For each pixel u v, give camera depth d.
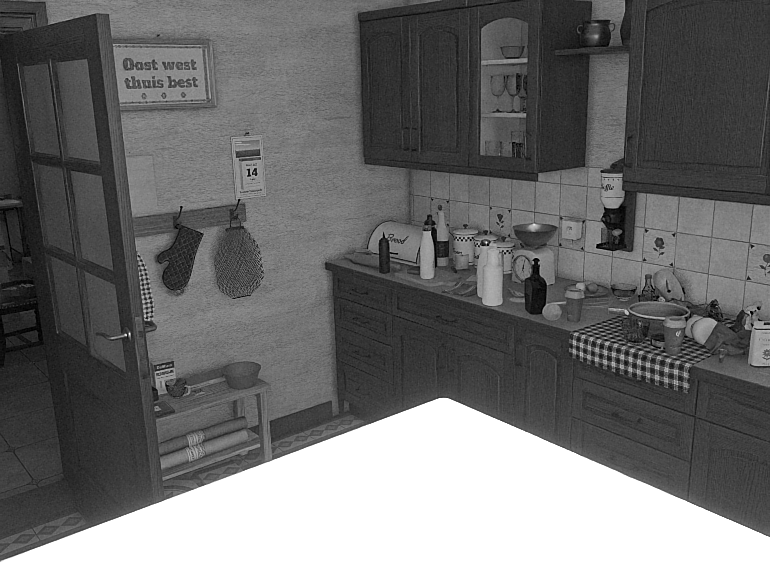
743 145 2.465
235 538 0.163
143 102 3.263
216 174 3.552
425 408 0.226
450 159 3.545
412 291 3.508
